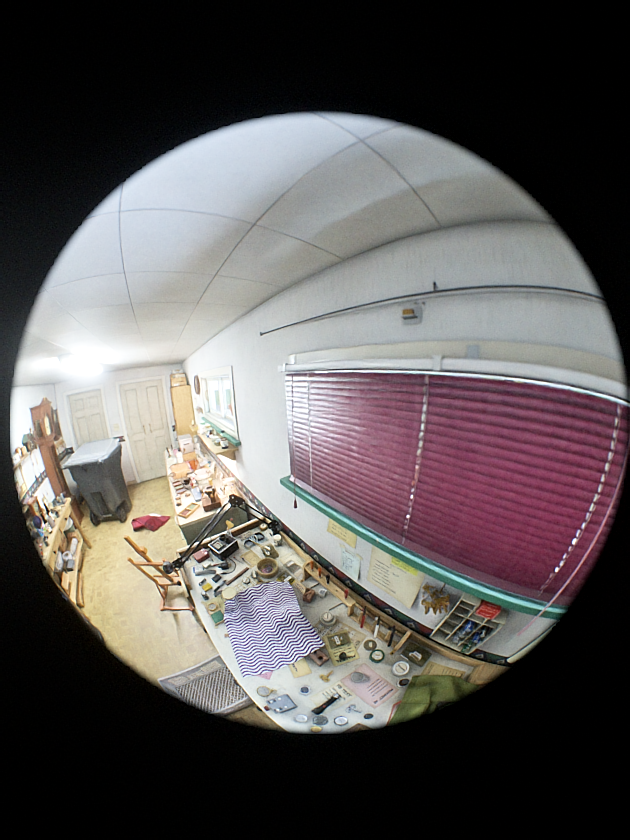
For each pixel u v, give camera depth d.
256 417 1.172
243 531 1.217
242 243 0.406
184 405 2.912
